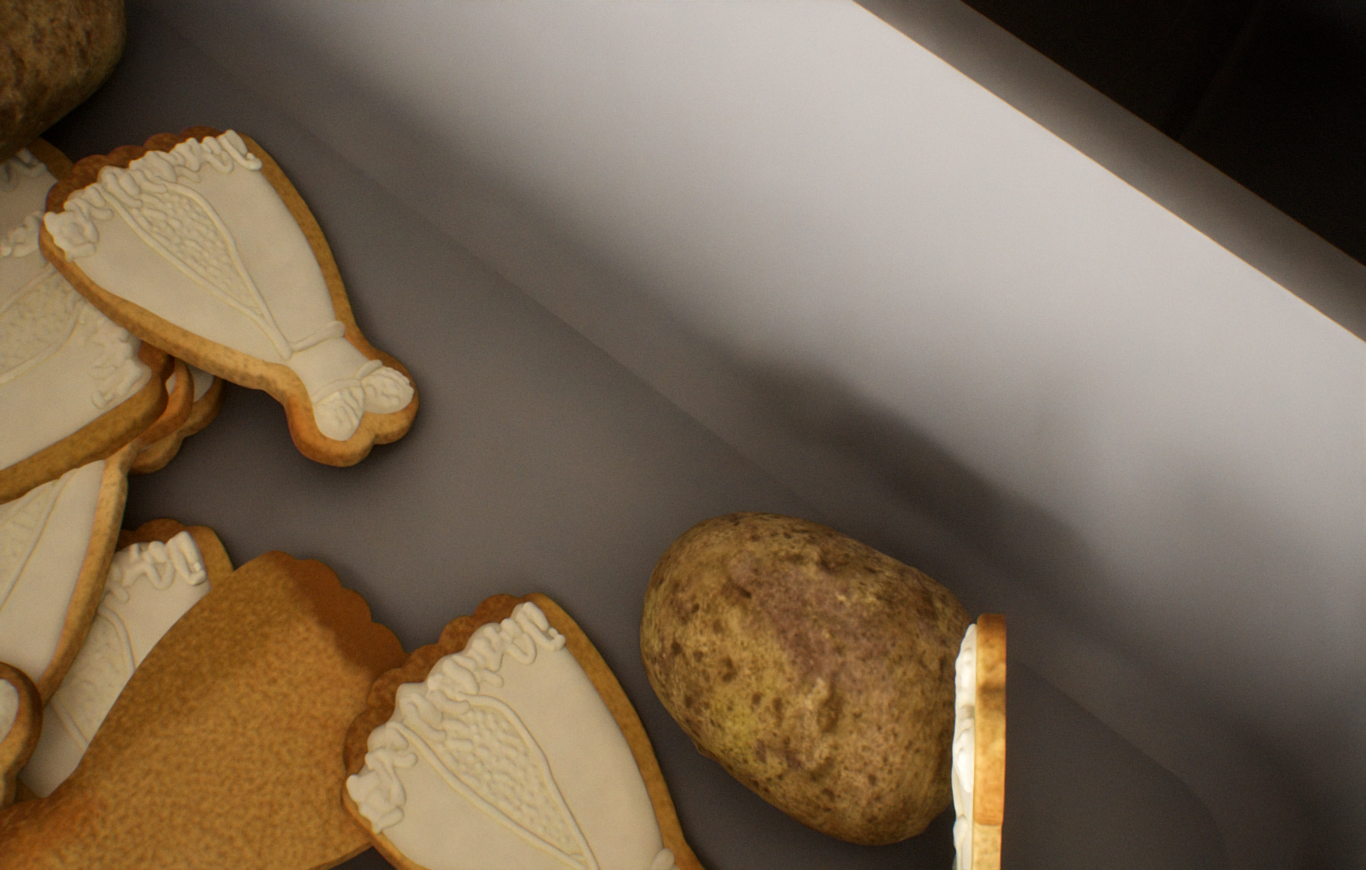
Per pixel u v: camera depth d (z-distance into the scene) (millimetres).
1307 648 357
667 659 357
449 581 399
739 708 344
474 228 443
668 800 374
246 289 406
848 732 337
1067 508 377
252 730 359
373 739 358
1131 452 352
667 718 390
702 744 361
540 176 421
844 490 419
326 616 380
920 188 340
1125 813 392
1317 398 311
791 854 378
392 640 381
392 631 391
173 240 405
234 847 344
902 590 352
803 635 342
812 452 420
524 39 389
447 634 379
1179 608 375
